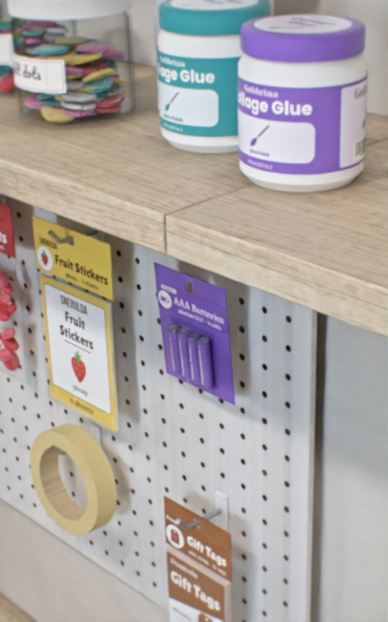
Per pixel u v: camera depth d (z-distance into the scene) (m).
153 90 0.861
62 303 1.046
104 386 1.038
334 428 0.920
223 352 0.909
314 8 0.798
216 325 0.902
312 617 1.019
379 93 0.781
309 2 0.800
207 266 0.597
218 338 0.907
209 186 0.651
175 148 0.721
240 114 0.641
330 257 0.549
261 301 0.901
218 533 0.985
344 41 0.604
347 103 0.618
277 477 0.956
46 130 0.768
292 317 0.881
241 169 0.657
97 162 0.698
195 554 1.021
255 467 0.974
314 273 0.542
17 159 0.709
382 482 0.899
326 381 0.910
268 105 0.617
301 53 0.601
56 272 1.041
